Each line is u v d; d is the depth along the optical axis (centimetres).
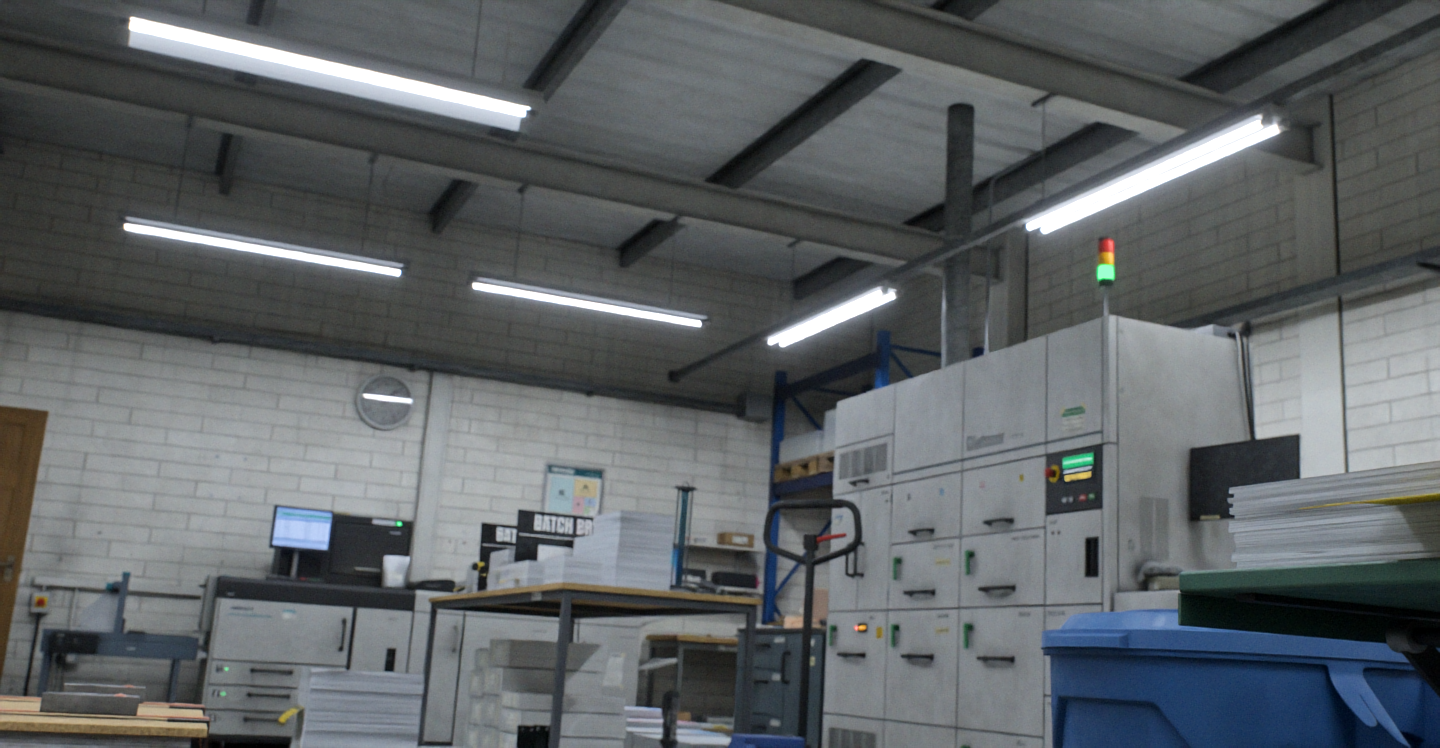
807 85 749.0
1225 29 664.3
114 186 919.0
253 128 753.9
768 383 1100.6
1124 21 656.3
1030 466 574.8
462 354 998.8
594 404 1034.8
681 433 1060.6
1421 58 671.1
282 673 805.7
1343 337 690.5
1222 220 782.9
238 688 794.2
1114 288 863.7
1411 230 661.7
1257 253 753.8
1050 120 776.5
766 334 908.5
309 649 814.4
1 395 868.0
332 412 952.3
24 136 898.5
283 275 955.2
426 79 513.4
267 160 916.2
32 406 874.2
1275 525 123.3
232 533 910.7
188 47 499.5
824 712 708.2
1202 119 695.6
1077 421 550.0
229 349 931.1
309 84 518.1
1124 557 523.3
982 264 955.5
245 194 954.3
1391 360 661.3
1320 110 725.1
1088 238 896.0
